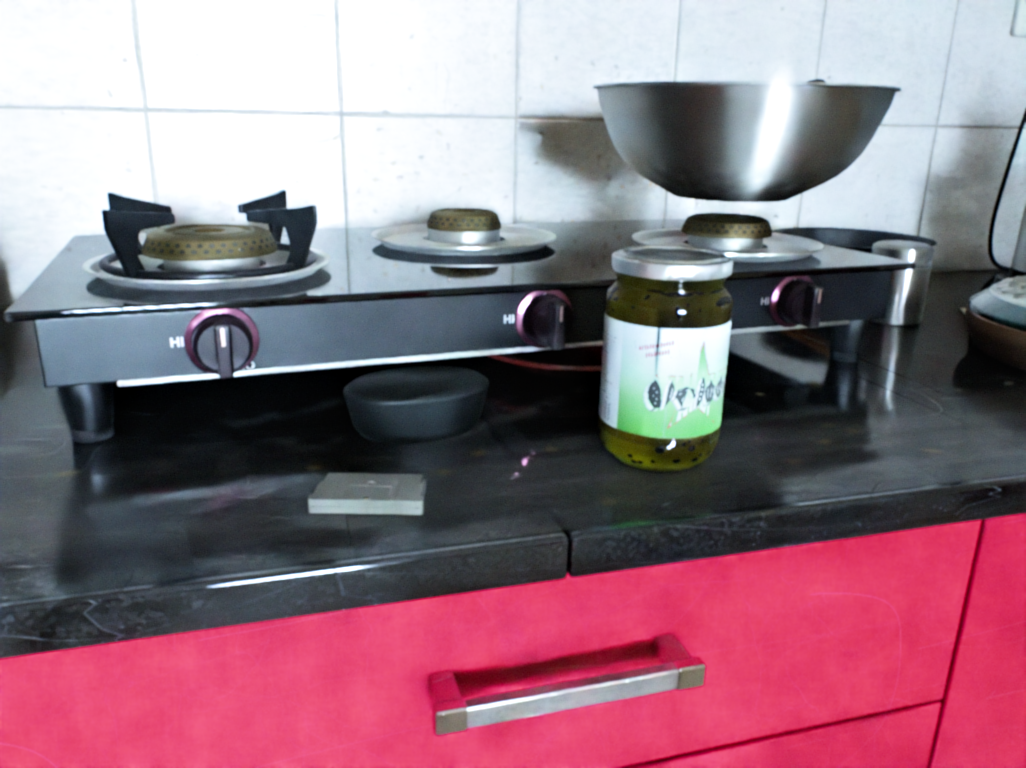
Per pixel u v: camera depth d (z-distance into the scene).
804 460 0.509
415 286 0.551
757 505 0.447
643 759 0.497
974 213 1.179
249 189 0.897
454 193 0.961
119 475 0.469
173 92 0.848
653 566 0.455
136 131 0.849
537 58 0.940
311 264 0.587
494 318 0.578
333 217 0.930
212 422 0.552
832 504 0.453
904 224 1.151
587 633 0.456
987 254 1.208
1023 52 1.120
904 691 0.546
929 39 1.074
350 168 0.920
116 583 0.361
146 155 0.858
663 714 0.491
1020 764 0.606
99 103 0.832
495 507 0.439
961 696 0.564
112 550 0.389
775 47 1.017
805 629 0.503
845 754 0.548
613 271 0.620
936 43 1.078
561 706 0.424
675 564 0.459
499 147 0.959
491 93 0.938
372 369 0.674
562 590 0.443
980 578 0.533
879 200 1.127
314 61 0.876
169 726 0.401
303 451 0.507
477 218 0.716
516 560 0.405
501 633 0.440
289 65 0.870
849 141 0.632
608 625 0.459
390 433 0.516
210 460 0.491
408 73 0.906
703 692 0.495
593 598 0.450
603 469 0.490
